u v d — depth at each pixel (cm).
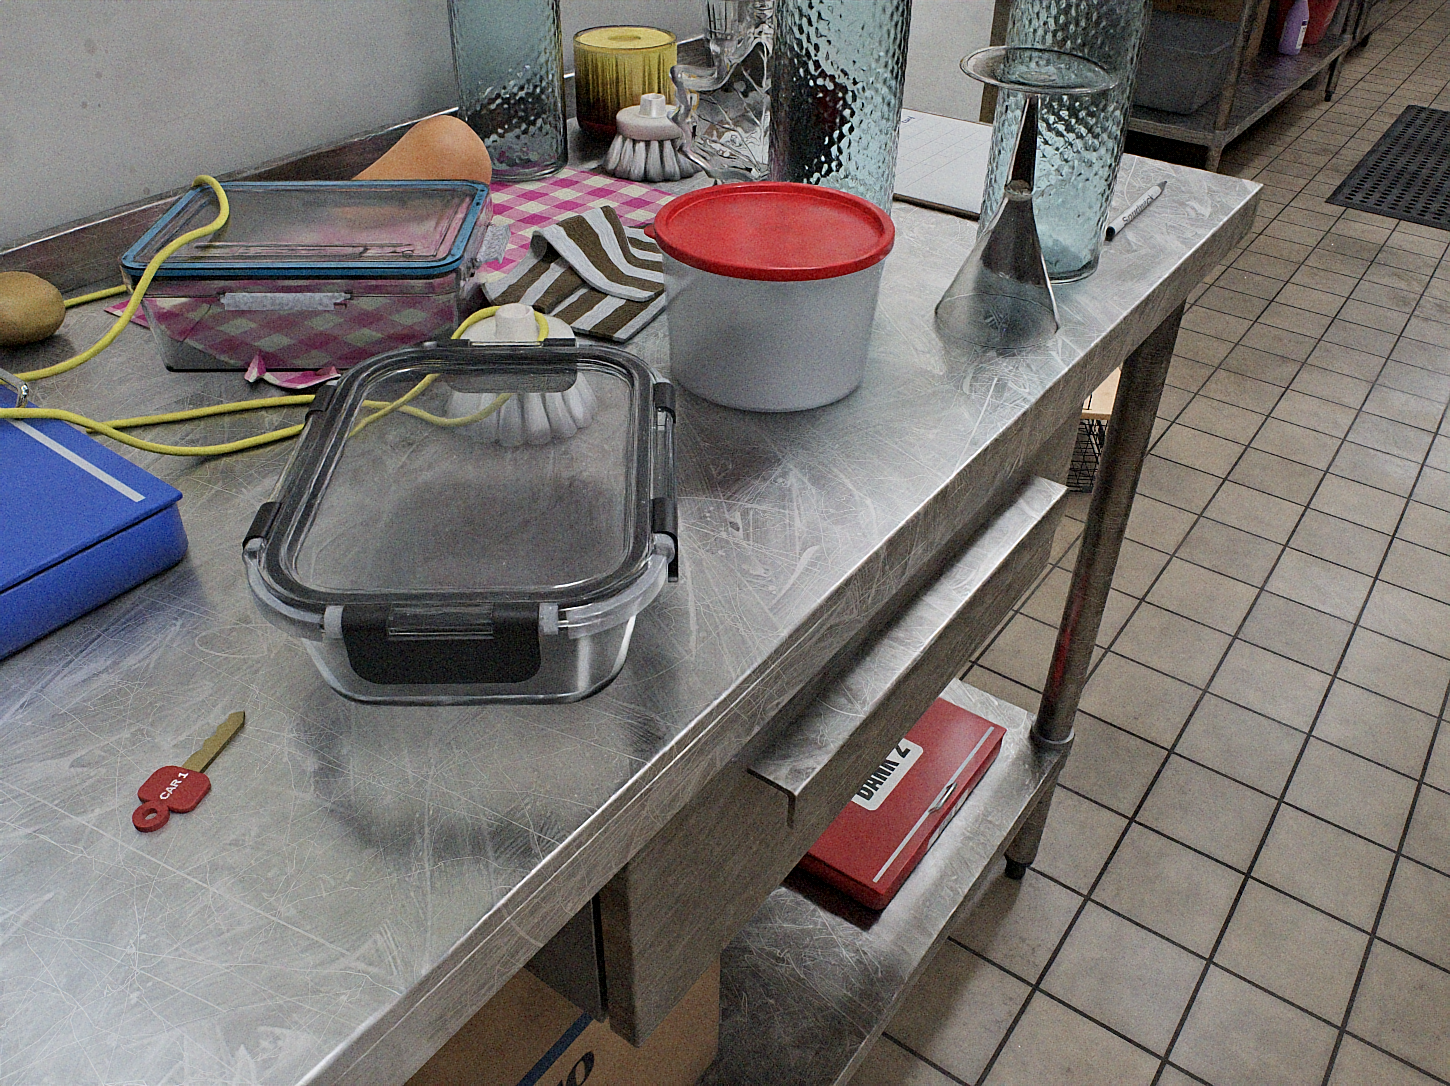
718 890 53.2
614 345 69.2
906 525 54.9
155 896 36.9
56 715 43.4
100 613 48.3
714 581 50.8
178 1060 32.4
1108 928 141.5
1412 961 137.6
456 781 41.2
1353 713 172.6
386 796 40.6
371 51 89.9
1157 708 173.1
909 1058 127.4
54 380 64.9
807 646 50.2
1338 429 242.2
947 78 224.9
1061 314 73.8
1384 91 473.2
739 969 108.2
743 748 49.6
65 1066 32.1
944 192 91.1
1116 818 155.7
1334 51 421.9
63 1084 31.7
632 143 92.9
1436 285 306.6
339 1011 33.8
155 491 49.6
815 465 58.7
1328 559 204.4
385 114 93.2
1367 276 310.3
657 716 44.0
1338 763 164.3
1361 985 135.0
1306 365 266.0
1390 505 218.9
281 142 86.5
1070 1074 126.0
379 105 92.4
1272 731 169.4
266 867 38.0
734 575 51.2
